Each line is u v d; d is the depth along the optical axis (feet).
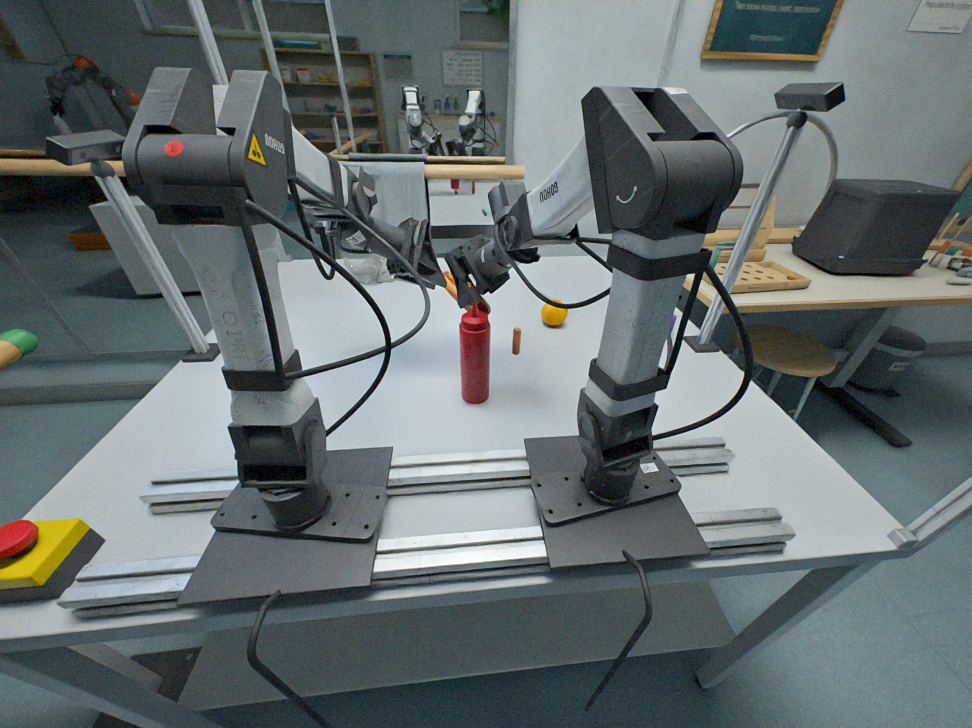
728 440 2.119
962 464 5.121
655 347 1.215
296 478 1.371
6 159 3.574
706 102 4.285
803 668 3.246
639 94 1.090
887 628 3.510
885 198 3.514
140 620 1.349
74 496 1.740
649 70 4.042
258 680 2.514
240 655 2.621
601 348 1.336
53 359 5.172
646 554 1.431
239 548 1.413
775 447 2.086
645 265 1.021
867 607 3.649
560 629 2.790
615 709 2.997
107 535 1.595
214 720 2.894
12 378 5.359
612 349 1.278
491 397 2.365
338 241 1.955
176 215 0.970
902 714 3.026
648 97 1.093
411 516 1.696
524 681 3.123
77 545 1.460
